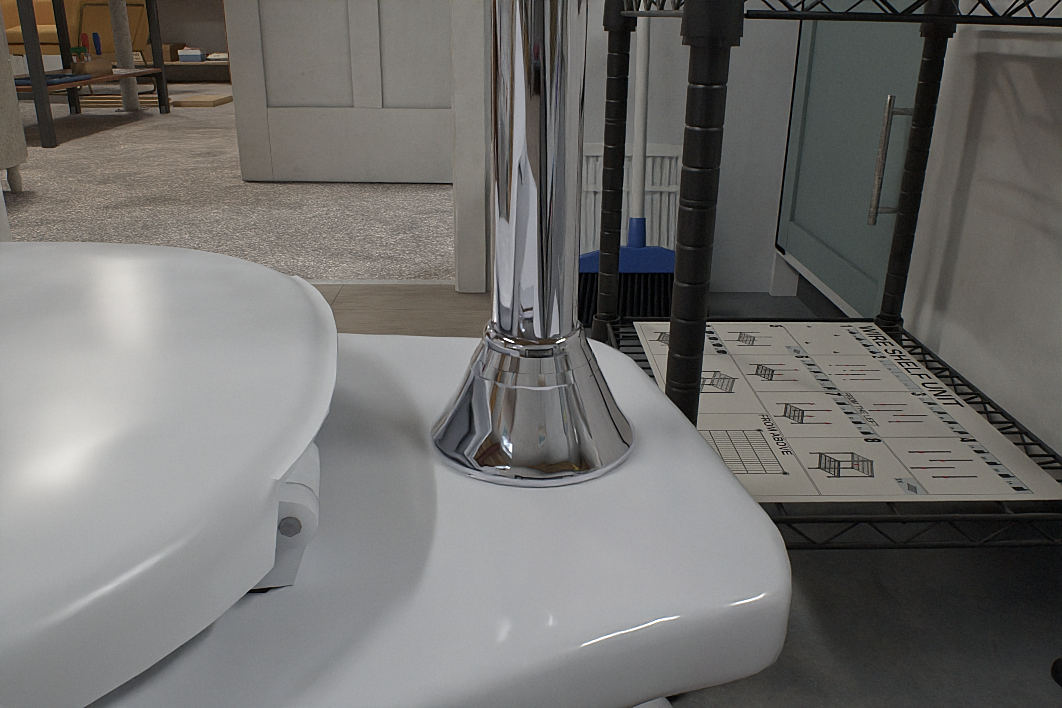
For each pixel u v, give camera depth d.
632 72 1.574
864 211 1.280
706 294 0.576
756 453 0.743
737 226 1.685
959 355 0.993
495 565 0.255
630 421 0.333
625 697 0.236
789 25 1.548
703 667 0.244
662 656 0.236
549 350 0.301
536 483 0.296
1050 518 0.654
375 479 0.301
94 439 0.228
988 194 0.931
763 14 0.516
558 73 0.270
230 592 0.204
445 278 1.801
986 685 0.713
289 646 0.221
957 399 0.851
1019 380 0.873
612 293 1.054
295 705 0.202
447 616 0.233
